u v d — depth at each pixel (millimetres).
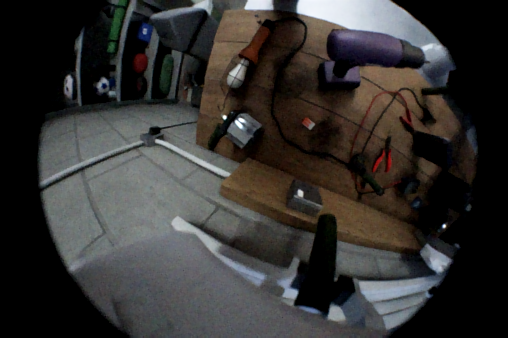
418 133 204
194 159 359
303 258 207
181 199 257
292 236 258
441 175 187
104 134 329
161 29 410
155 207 208
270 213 280
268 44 283
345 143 336
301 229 274
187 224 172
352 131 315
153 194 233
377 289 99
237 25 270
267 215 286
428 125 183
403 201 313
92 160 182
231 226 242
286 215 268
